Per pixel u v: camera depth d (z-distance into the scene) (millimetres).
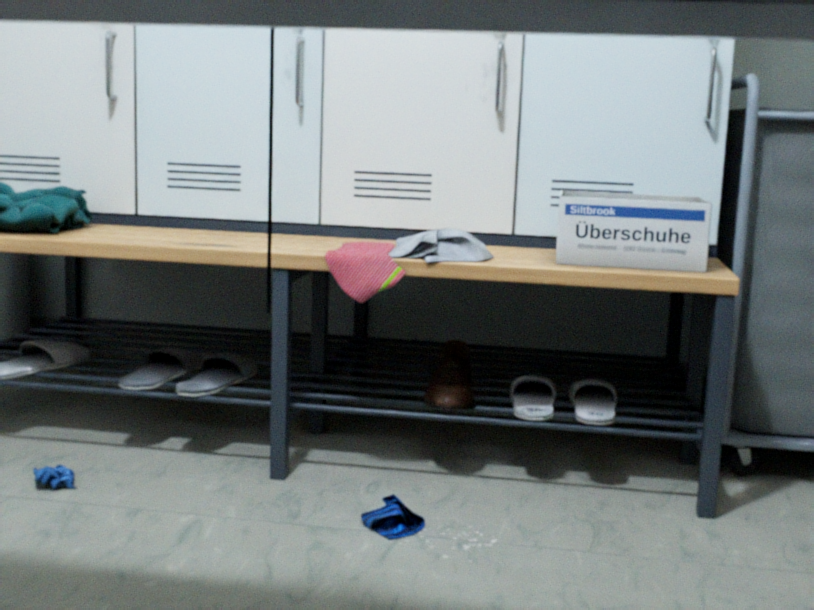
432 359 2426
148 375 2112
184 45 2154
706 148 2029
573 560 1652
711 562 1664
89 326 2632
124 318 2815
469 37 2064
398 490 1933
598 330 2623
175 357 2274
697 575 1613
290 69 2129
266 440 2200
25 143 2243
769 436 2049
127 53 2176
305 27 1127
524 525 1788
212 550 1639
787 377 2024
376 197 2145
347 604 1475
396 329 2703
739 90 2478
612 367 2630
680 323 2543
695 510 1888
